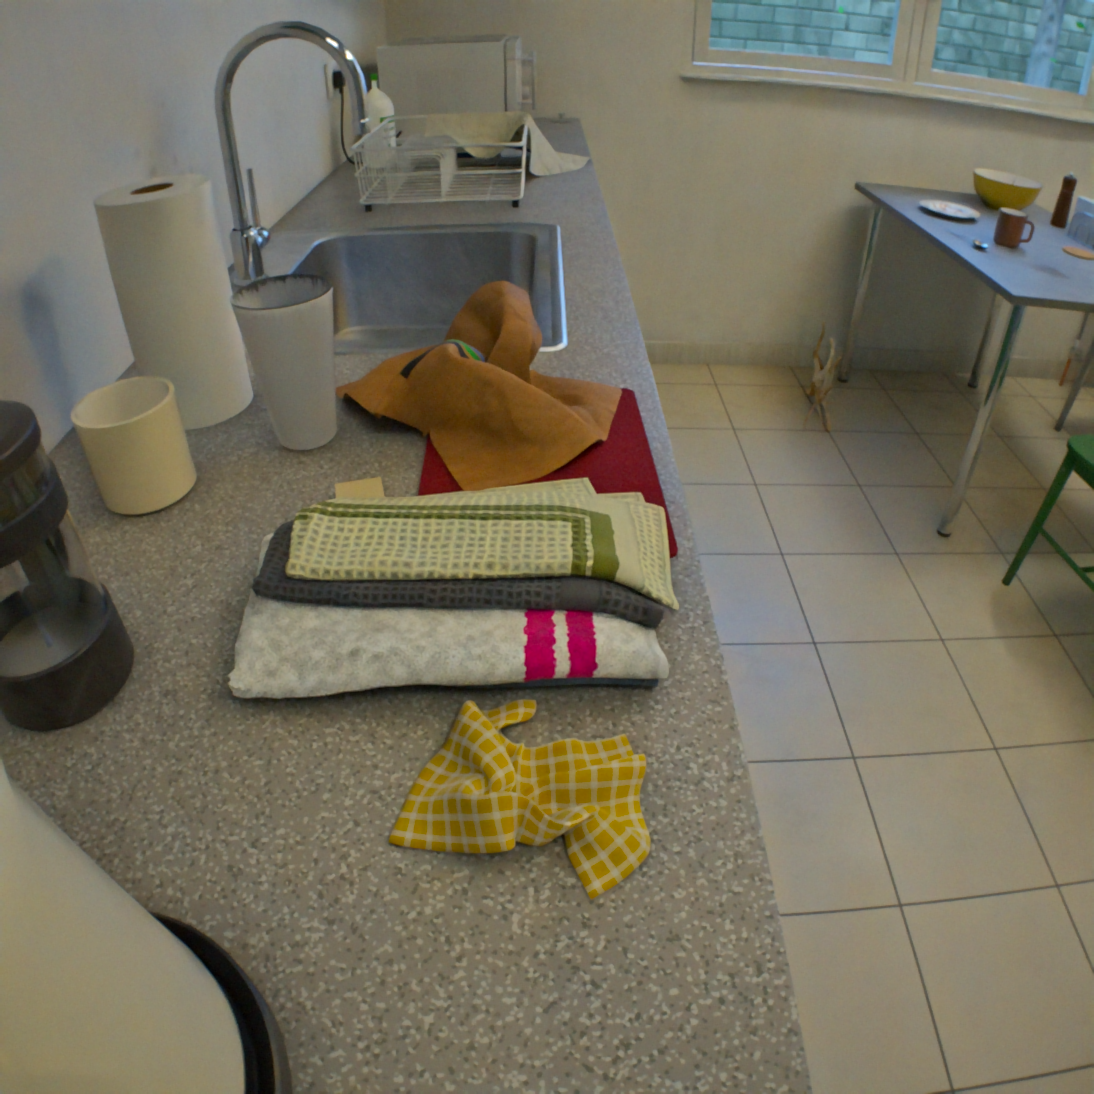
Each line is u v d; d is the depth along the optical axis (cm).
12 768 41.7
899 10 213.8
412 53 176.7
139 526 61.2
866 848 133.0
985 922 119.1
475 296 79.1
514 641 46.1
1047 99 226.7
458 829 38.4
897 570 195.7
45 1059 16.5
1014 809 137.0
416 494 64.4
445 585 49.0
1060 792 139.1
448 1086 29.3
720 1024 31.3
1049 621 178.8
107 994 19.5
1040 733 151.3
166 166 92.6
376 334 134.0
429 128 159.9
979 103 225.2
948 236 193.6
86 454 59.3
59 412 73.2
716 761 43.1
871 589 189.9
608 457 68.0
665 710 46.1
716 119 238.3
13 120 60.6
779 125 238.5
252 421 75.0
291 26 86.1
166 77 89.4
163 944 25.3
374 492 63.6
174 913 35.3
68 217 71.9
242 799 40.9
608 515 56.3
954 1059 101.2
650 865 38.0
